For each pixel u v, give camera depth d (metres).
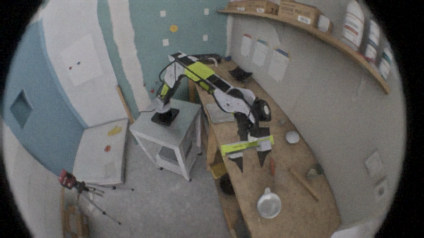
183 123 0.753
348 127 0.292
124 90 1.265
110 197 0.991
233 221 0.789
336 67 0.292
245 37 0.905
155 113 0.785
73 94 0.989
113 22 0.677
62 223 0.412
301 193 0.387
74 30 0.498
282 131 0.608
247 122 0.376
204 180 1.208
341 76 0.281
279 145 0.551
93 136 1.365
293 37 0.467
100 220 0.789
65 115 0.999
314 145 0.510
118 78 1.130
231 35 1.098
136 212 0.942
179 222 0.927
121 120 1.551
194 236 0.845
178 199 1.073
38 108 0.481
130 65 1.077
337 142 0.359
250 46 0.886
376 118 0.132
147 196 1.065
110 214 0.868
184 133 0.705
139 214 0.934
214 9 0.852
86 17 0.483
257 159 0.506
